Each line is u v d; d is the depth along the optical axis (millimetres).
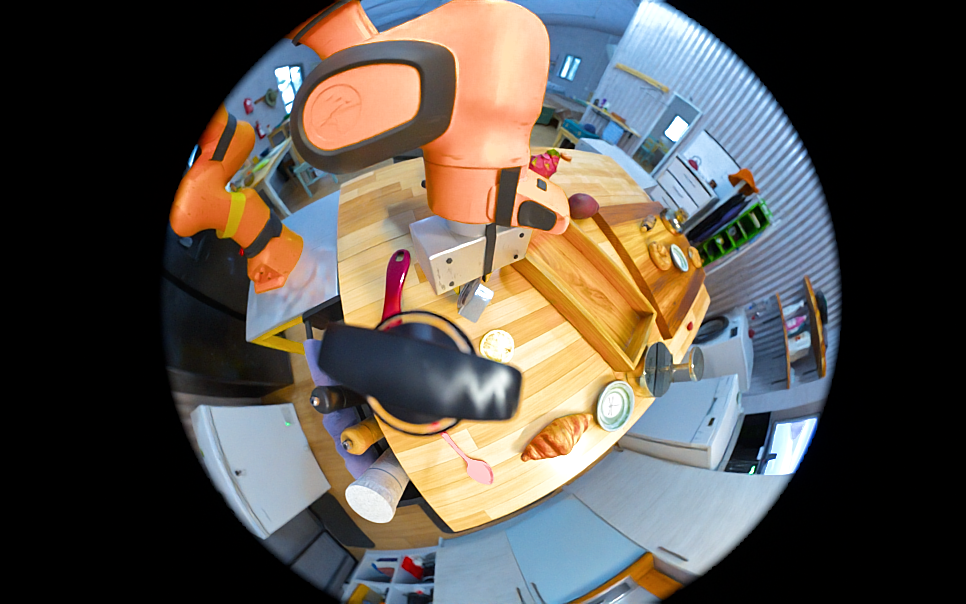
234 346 311
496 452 237
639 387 285
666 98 680
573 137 1731
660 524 225
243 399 398
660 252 411
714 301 1247
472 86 60
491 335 295
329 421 209
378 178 372
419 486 192
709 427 443
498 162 106
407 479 197
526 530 582
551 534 494
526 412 268
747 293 824
